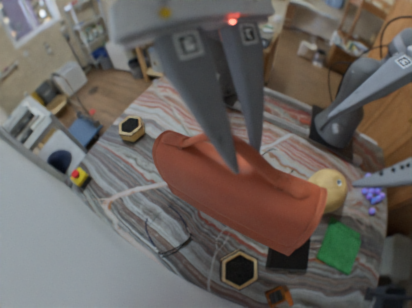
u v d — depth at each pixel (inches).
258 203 6.84
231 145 5.82
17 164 11.84
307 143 30.02
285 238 7.08
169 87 38.83
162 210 23.96
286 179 6.32
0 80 44.89
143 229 22.36
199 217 23.46
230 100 33.97
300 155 28.63
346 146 27.61
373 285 14.63
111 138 31.09
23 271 3.37
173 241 21.59
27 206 8.03
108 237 17.22
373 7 55.85
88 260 8.95
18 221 5.76
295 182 6.37
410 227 22.95
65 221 11.88
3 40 36.15
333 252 19.02
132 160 28.43
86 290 5.73
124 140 30.35
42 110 24.10
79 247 9.71
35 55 59.91
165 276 16.16
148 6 2.78
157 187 25.87
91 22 83.50
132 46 3.45
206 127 5.06
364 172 26.20
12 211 5.87
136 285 10.11
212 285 18.34
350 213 22.28
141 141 30.55
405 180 3.04
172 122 32.83
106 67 96.64
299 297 16.40
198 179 8.49
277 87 82.85
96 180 26.30
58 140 39.49
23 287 2.69
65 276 5.50
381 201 22.57
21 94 61.68
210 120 5.00
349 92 20.32
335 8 101.82
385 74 4.39
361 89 5.40
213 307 12.90
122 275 10.35
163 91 38.08
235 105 33.78
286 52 107.81
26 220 6.63
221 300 16.20
